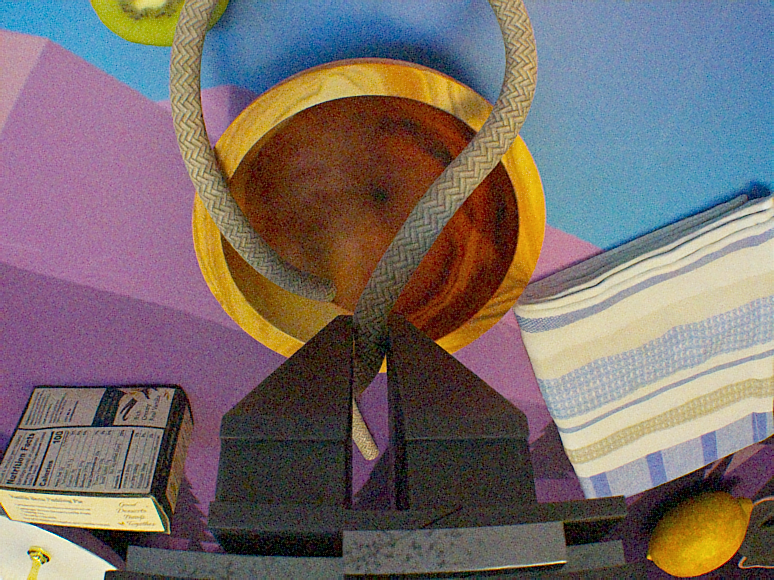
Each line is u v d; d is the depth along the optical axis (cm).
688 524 43.7
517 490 11.1
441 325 27.2
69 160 26.9
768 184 30.0
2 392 35.7
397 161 27.1
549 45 25.4
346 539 10.0
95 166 27.2
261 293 26.2
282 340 26.2
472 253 27.5
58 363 34.4
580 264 32.2
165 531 30.5
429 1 24.0
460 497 11.0
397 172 27.4
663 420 38.9
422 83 20.1
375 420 38.6
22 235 29.0
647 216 30.9
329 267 29.3
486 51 25.5
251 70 25.3
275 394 12.9
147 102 25.7
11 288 30.9
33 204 28.1
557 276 32.3
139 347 34.0
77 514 29.5
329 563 10.2
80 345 33.6
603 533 11.3
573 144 28.3
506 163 22.0
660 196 30.2
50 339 33.2
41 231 29.0
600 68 26.1
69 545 40.1
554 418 38.1
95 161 27.1
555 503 10.5
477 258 27.2
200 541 46.4
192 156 19.9
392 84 20.0
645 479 42.4
